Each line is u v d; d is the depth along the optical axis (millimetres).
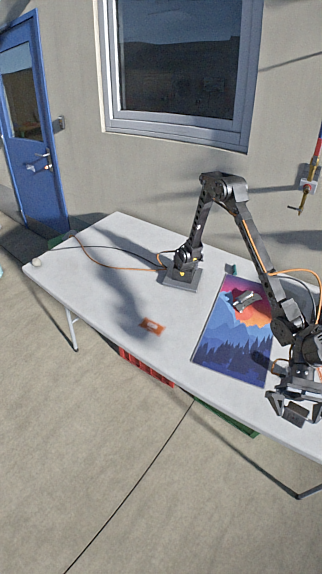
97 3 1107
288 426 586
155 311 981
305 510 777
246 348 819
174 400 1318
